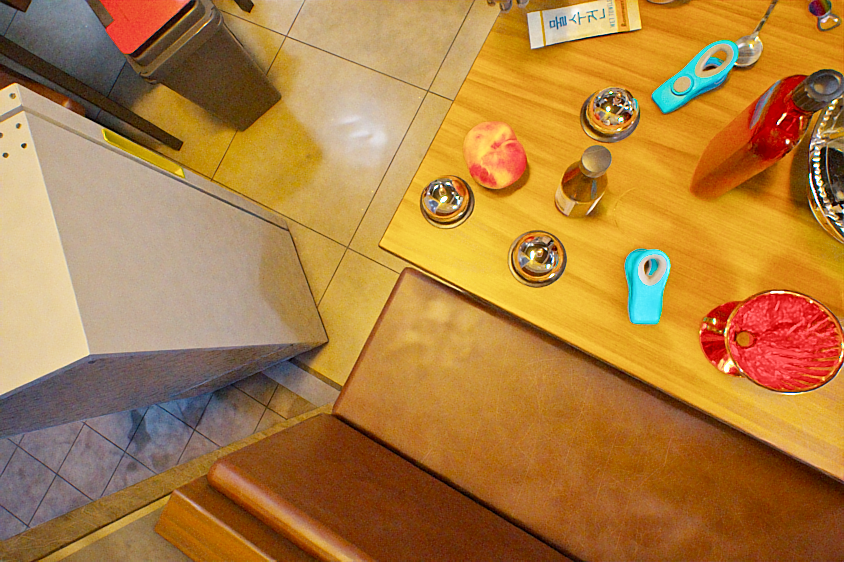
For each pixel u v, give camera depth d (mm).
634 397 837
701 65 588
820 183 492
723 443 801
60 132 716
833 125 498
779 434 556
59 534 451
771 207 587
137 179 846
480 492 869
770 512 776
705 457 804
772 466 783
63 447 1574
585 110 642
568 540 830
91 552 448
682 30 635
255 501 518
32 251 635
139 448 1518
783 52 607
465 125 680
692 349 585
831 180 503
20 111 680
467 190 646
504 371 888
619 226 620
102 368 688
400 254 675
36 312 621
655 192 617
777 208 586
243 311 1009
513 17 686
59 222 641
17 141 663
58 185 667
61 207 655
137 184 840
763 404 562
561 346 876
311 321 1354
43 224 637
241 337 958
